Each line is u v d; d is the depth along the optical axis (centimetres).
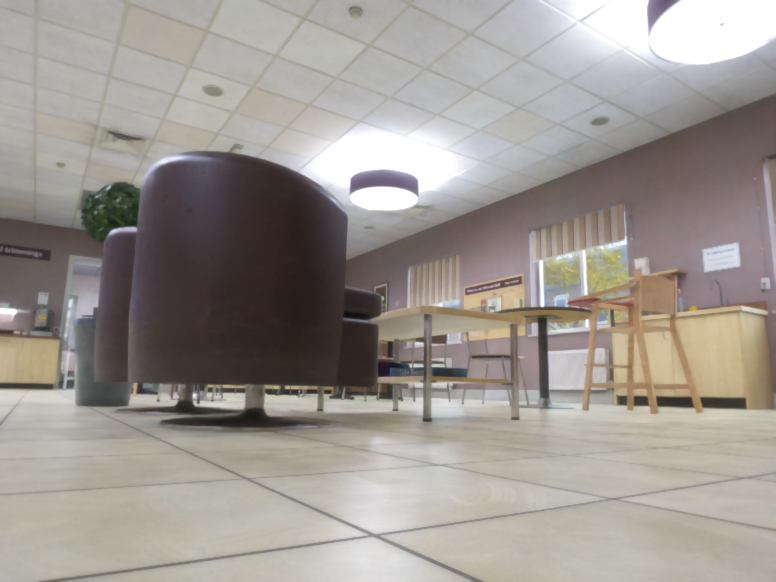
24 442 99.9
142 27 439.3
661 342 532.5
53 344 922.5
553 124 587.5
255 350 137.1
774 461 92.9
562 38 443.8
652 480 70.7
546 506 53.5
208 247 139.5
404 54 470.1
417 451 100.5
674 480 70.9
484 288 829.8
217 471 71.6
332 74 502.2
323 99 546.4
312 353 144.7
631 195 637.0
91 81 519.4
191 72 502.3
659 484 67.6
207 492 57.1
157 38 453.2
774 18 350.6
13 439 104.6
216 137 633.6
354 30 439.5
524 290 762.6
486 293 825.5
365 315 174.4
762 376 481.7
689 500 57.4
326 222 151.7
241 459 84.1
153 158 695.1
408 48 461.7
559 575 33.1
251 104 558.2
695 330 505.8
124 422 160.5
